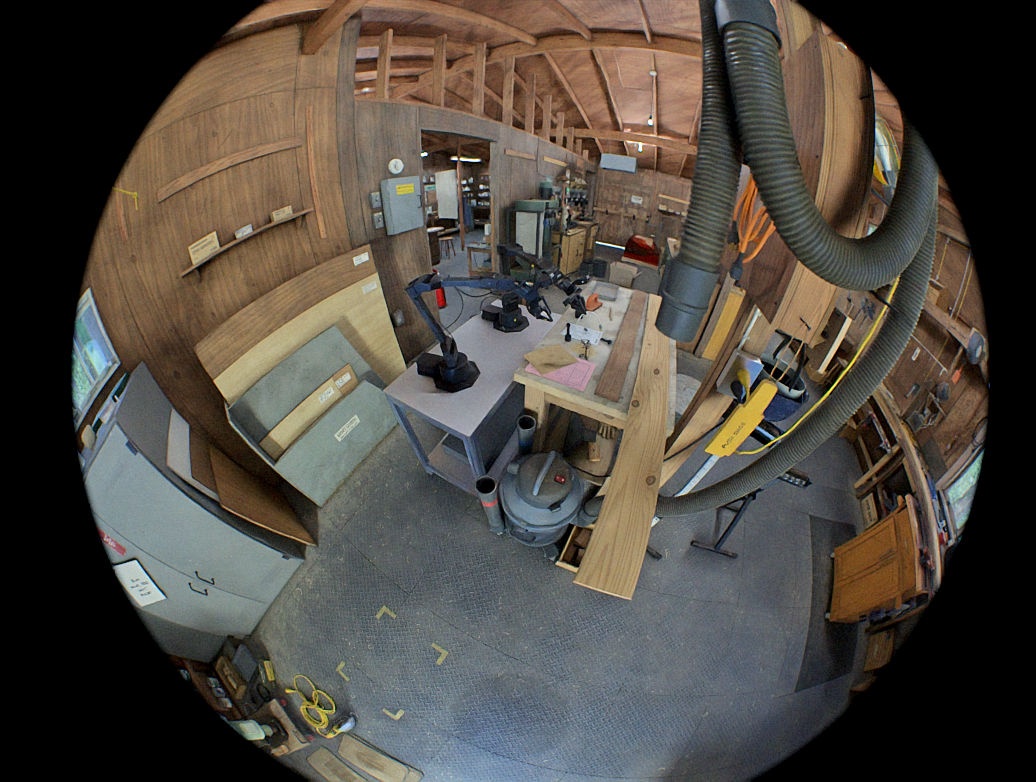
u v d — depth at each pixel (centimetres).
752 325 46.3
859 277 11.4
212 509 40.2
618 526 52.7
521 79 210.5
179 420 43.0
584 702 52.1
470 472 138.6
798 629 44.5
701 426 71.4
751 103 9.0
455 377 101.5
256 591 49.5
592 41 105.0
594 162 515.1
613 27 77.5
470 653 73.3
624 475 63.4
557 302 341.1
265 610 51.9
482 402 97.5
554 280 103.3
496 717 45.2
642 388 89.4
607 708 47.5
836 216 15.2
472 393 100.9
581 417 159.4
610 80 183.9
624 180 535.6
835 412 25.5
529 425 110.3
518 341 129.4
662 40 76.3
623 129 320.0
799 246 16.1
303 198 88.0
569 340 112.6
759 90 7.0
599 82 194.7
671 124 250.6
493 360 117.1
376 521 121.3
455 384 103.0
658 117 244.2
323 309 114.6
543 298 92.7
